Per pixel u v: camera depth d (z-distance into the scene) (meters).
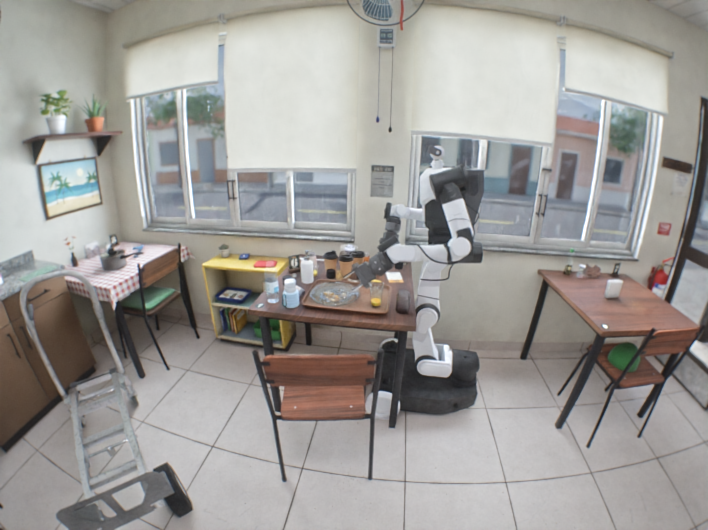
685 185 1.569
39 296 1.214
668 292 1.829
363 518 1.044
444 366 1.612
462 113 1.667
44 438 1.055
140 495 0.975
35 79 1.237
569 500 0.999
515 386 1.817
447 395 1.576
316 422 1.571
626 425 1.339
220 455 1.293
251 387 1.799
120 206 2.238
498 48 1.503
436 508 1.079
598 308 1.362
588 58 1.418
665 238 1.728
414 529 0.989
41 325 1.237
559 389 1.742
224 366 1.966
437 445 1.422
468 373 1.626
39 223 1.496
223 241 2.204
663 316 1.223
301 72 1.699
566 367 1.948
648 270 1.830
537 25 1.410
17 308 1.079
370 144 1.843
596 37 1.357
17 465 0.811
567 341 2.118
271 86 1.748
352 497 1.144
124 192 2.187
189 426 1.436
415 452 1.386
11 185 1.236
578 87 1.494
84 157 1.831
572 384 1.770
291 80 1.722
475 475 1.227
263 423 1.533
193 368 1.907
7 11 0.804
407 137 1.799
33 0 0.962
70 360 1.431
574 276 1.784
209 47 1.692
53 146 1.529
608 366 1.308
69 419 1.248
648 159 1.637
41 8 1.057
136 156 2.085
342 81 1.692
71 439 1.127
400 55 1.636
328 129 1.801
